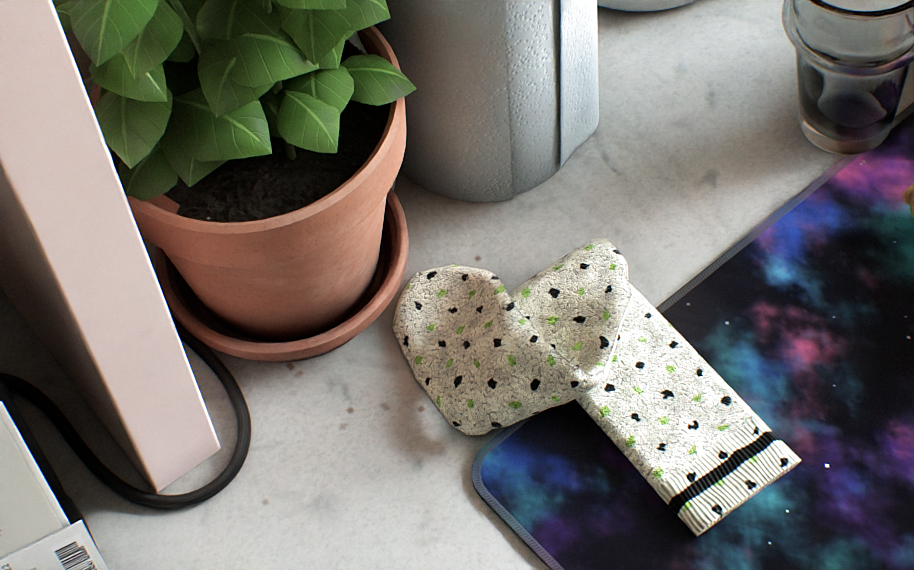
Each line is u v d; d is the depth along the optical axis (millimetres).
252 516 808
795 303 855
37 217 621
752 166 908
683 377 824
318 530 802
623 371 824
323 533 801
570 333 829
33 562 741
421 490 810
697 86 941
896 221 880
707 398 817
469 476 813
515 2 779
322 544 797
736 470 795
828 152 911
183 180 712
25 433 750
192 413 787
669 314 855
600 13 976
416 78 829
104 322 693
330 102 727
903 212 882
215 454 827
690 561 779
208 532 804
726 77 944
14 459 694
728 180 904
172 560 797
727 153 914
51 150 601
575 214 897
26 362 863
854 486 796
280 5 690
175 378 757
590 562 782
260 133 710
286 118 717
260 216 754
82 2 603
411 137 877
